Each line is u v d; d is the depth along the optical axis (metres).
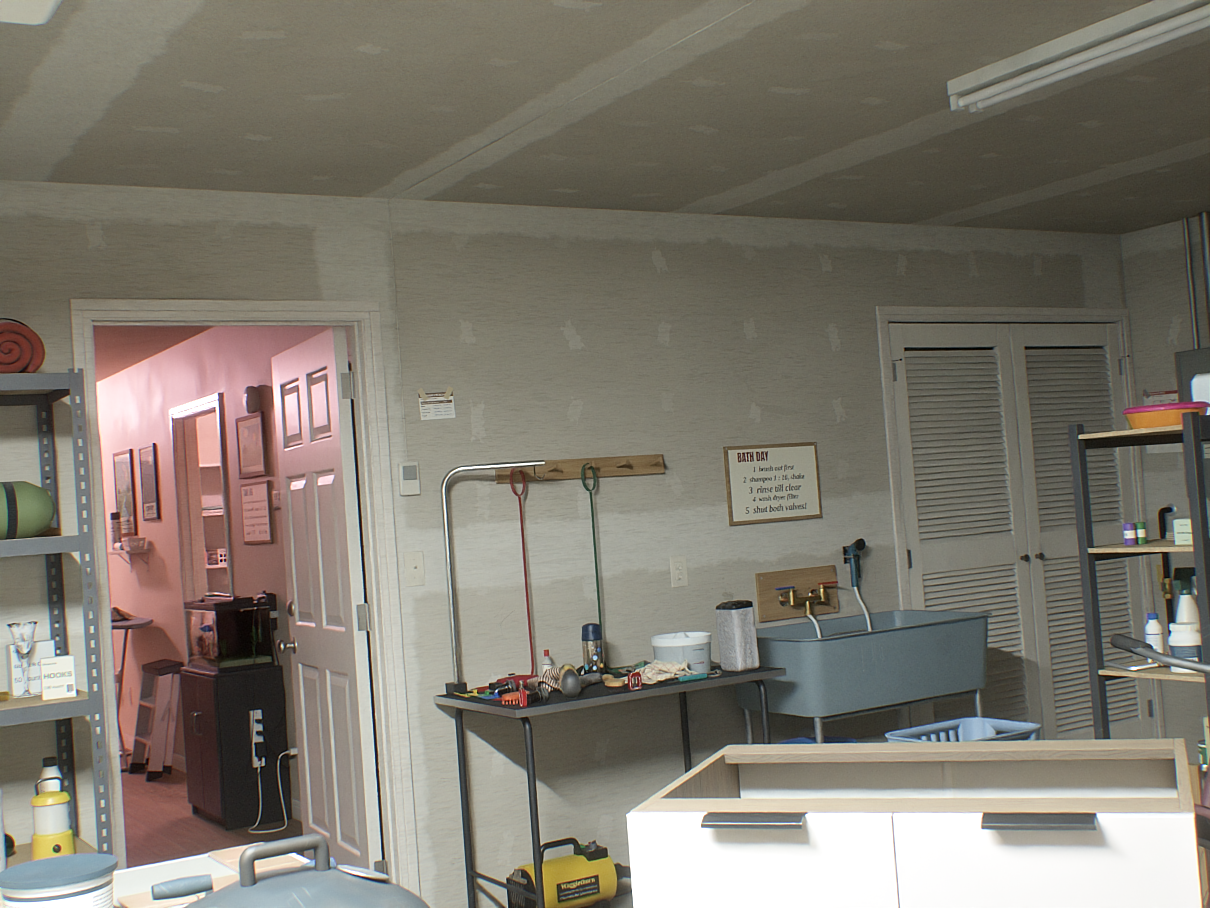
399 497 4.880
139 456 9.045
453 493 4.984
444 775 4.895
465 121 4.034
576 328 5.283
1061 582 6.522
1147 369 6.767
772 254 5.774
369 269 4.880
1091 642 4.005
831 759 2.602
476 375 5.060
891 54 3.700
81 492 3.888
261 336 7.066
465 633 4.971
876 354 6.021
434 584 4.924
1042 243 6.583
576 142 4.359
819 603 5.759
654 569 5.385
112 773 4.334
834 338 5.910
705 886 2.171
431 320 4.986
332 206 4.827
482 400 5.065
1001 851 2.027
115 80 3.444
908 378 6.130
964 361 6.286
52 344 4.338
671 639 4.851
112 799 4.323
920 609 6.050
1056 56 3.684
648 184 5.013
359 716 4.889
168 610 8.705
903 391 6.085
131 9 2.990
